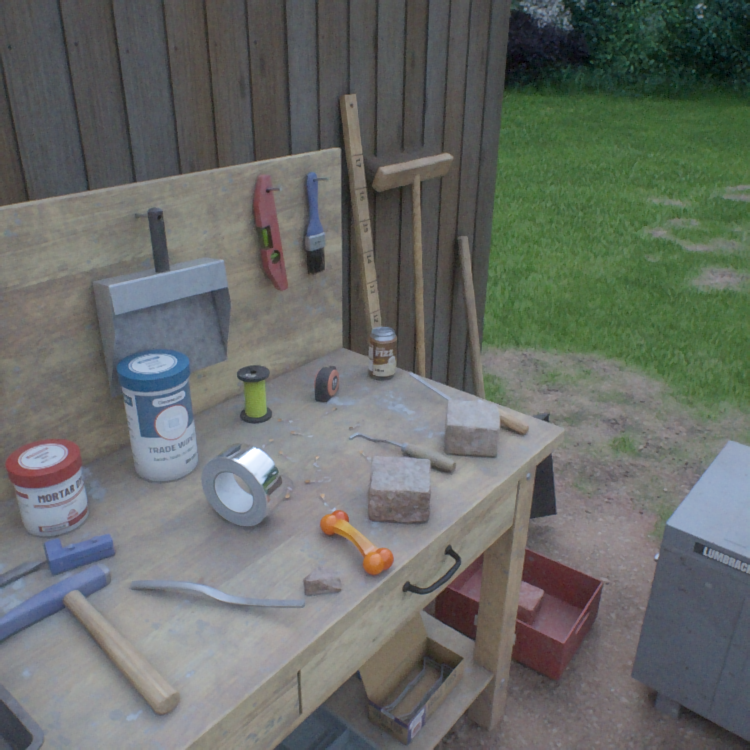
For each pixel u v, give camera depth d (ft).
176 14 4.445
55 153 4.128
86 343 4.306
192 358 4.738
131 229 4.315
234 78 4.913
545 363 12.732
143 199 4.318
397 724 5.252
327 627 3.373
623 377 12.274
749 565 5.334
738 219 21.991
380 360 5.557
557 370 12.486
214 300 4.761
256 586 3.606
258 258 5.165
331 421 5.075
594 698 6.482
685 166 29.833
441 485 4.399
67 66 4.046
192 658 3.200
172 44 4.479
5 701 2.721
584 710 6.368
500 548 5.353
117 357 4.396
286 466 4.564
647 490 9.344
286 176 5.142
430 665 5.922
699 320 14.626
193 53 4.620
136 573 3.680
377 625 4.039
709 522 5.684
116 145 4.401
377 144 6.216
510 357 12.939
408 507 4.005
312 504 4.214
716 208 23.080
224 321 4.759
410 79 6.307
